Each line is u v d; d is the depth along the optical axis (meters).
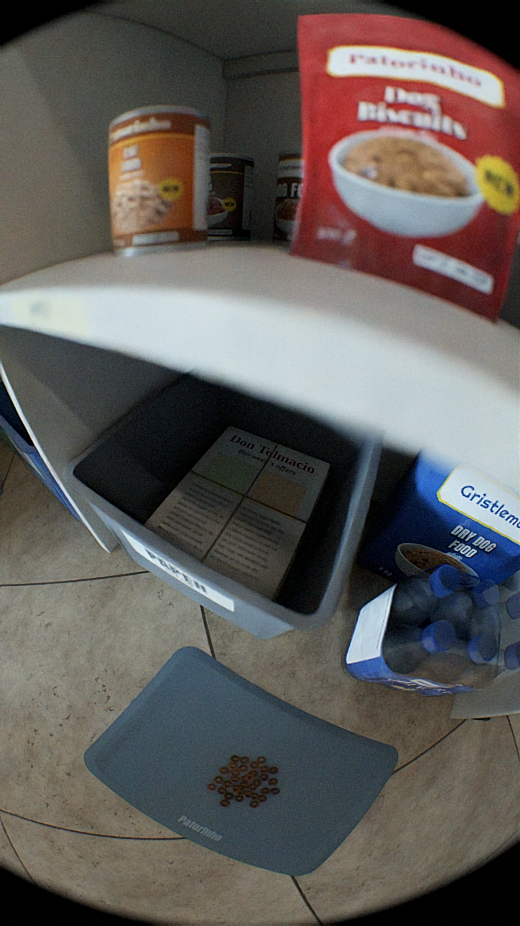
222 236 0.259
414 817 0.111
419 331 0.053
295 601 0.346
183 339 0.068
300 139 0.214
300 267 0.106
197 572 0.214
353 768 0.210
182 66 0.103
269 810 0.169
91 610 0.375
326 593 0.206
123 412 0.366
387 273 0.112
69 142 0.113
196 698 0.297
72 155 0.126
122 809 0.148
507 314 0.127
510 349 0.065
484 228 0.066
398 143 0.059
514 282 0.110
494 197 0.053
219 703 0.294
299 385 0.060
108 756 0.211
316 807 0.167
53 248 0.177
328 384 0.056
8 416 0.472
